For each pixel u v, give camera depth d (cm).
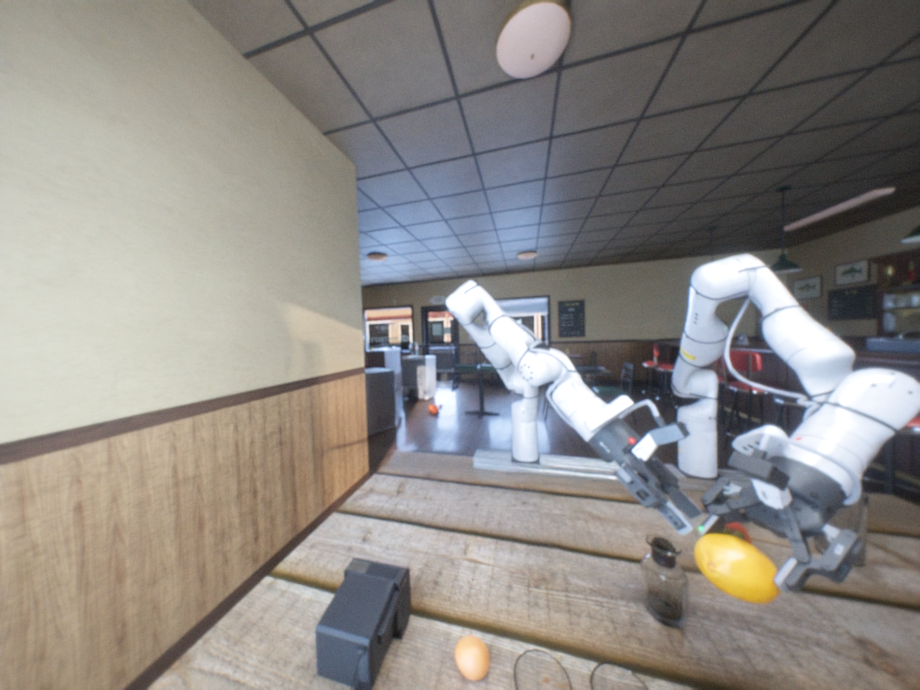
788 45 157.1
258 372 154.9
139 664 106.0
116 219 102.7
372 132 210.4
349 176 241.6
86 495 94.2
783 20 144.1
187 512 121.5
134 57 109.0
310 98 179.2
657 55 159.4
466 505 85.4
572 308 695.5
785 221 426.8
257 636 49.9
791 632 47.8
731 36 150.8
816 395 47.7
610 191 313.2
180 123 122.8
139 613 106.2
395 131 210.1
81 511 93.1
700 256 620.8
